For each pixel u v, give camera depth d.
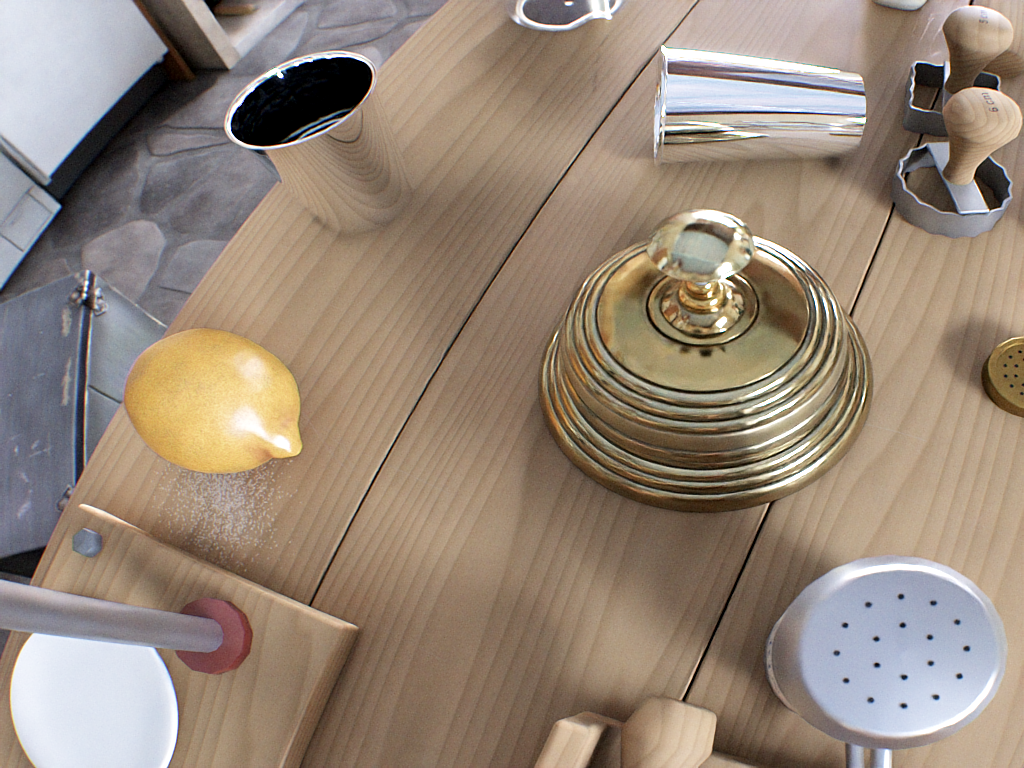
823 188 0.421
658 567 0.351
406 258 0.407
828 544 0.354
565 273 0.402
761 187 0.421
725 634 0.341
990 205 0.418
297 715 0.305
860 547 0.353
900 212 0.414
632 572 0.350
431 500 0.361
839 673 0.231
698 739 0.275
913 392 0.379
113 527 0.333
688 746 0.271
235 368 0.318
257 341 0.391
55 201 1.376
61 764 0.284
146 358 0.314
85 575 0.324
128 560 0.328
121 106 1.437
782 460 0.344
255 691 0.308
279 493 0.362
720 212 0.262
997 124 0.332
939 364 0.384
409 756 0.321
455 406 0.377
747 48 0.462
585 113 0.442
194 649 0.293
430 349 0.388
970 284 0.400
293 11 1.624
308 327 0.393
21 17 0.988
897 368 0.383
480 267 0.404
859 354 0.366
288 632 0.318
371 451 0.369
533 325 0.392
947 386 0.380
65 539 0.331
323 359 0.387
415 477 0.365
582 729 0.265
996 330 0.391
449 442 0.371
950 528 0.356
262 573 0.348
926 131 0.434
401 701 0.329
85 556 0.328
